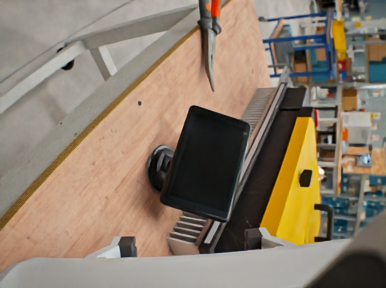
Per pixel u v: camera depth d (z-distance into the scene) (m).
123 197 0.357
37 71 0.845
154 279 0.130
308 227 0.519
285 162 0.498
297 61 4.761
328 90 10.669
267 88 0.757
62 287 0.124
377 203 4.222
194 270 0.136
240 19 0.661
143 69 0.428
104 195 0.330
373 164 3.689
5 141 0.968
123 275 0.134
